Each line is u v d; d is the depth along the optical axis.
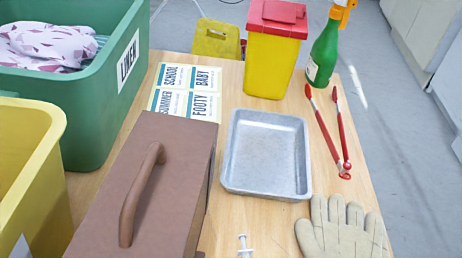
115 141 0.642
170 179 0.358
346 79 2.626
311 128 0.736
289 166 0.644
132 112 0.705
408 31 2.820
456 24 2.300
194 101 0.751
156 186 0.350
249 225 0.546
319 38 0.805
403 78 2.738
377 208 0.601
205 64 0.867
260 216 0.561
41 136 0.413
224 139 0.680
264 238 0.533
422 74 2.663
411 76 2.776
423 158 2.082
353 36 3.180
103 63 0.469
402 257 1.577
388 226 1.692
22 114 0.394
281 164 0.646
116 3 0.749
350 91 2.514
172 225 0.320
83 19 0.774
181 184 0.355
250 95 0.789
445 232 1.706
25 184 0.315
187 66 0.846
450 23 2.299
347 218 0.551
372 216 0.555
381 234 0.532
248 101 0.778
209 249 0.509
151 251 0.299
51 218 0.405
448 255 1.613
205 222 0.541
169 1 3.252
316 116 0.748
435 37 2.434
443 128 2.324
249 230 0.540
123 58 0.596
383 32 3.322
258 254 0.512
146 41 0.747
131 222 0.290
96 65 0.461
